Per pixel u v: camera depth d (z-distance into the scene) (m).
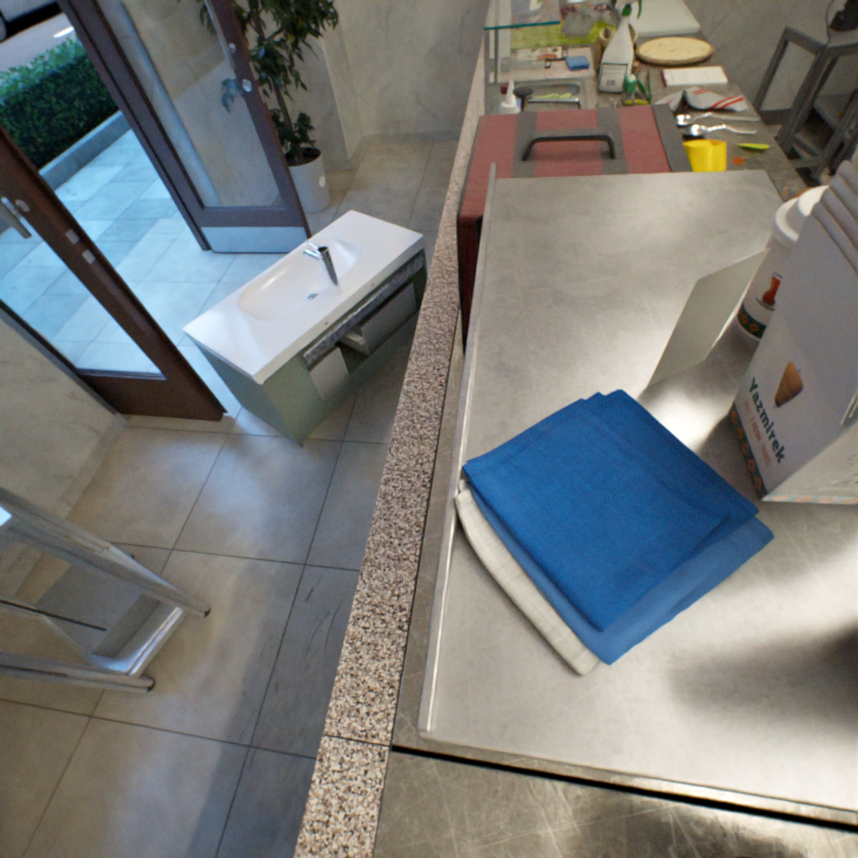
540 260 0.474
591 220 0.508
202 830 1.208
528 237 0.501
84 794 1.280
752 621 0.255
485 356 0.399
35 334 1.762
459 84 3.279
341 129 3.249
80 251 1.346
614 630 0.244
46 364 1.739
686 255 0.455
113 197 3.583
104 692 1.436
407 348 2.238
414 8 2.968
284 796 1.234
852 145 2.586
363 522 1.701
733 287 0.303
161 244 3.075
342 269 2.000
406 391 0.881
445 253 1.143
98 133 4.136
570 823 0.487
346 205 3.144
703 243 0.463
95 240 3.200
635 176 0.555
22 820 1.258
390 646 0.610
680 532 0.274
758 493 0.295
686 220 0.490
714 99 1.511
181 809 1.239
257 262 2.828
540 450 0.322
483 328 0.421
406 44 3.130
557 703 0.241
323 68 2.957
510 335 0.412
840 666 0.238
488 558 0.280
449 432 0.812
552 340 0.403
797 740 0.222
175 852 1.186
